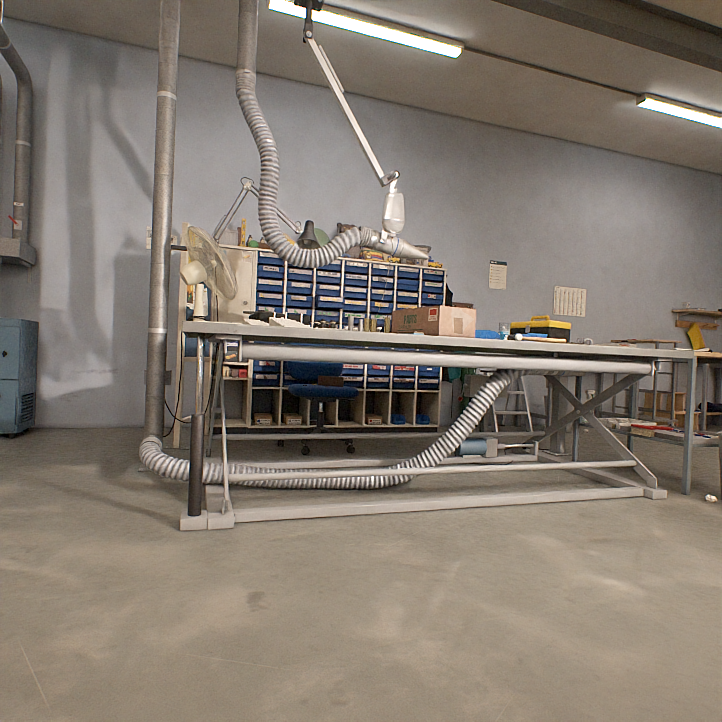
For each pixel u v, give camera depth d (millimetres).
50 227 3994
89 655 1119
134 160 4177
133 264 4195
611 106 4797
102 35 4039
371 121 4837
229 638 1208
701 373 6331
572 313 5653
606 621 1366
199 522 1919
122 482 2532
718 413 5895
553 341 2456
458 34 3832
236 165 4442
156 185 2686
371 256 4489
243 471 2415
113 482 2525
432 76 4420
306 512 2099
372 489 2606
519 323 3671
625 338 5919
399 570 1634
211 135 4368
